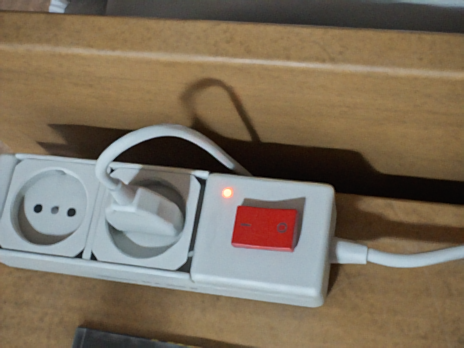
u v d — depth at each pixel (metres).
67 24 0.336
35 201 0.384
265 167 0.434
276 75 0.319
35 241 0.376
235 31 0.319
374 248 0.377
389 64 0.301
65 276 0.401
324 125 0.362
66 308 0.394
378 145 0.374
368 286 0.371
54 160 0.382
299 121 0.362
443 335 0.356
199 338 0.376
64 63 0.343
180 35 0.323
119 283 0.394
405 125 0.346
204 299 0.383
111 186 0.312
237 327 0.375
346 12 0.354
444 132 0.346
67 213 0.378
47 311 0.396
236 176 0.361
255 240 0.342
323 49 0.309
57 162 0.380
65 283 0.399
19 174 0.382
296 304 0.364
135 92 0.361
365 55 0.304
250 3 0.365
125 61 0.330
